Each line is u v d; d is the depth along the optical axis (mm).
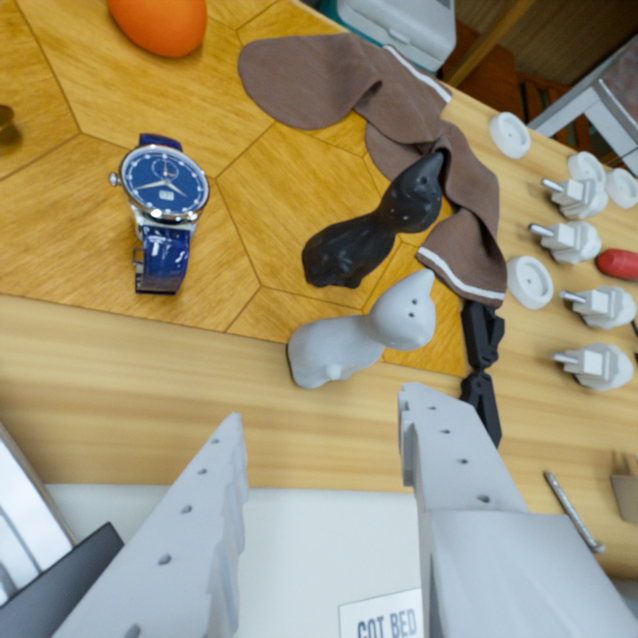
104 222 247
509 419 349
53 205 237
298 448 259
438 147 374
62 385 215
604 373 376
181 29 277
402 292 195
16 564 169
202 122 300
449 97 438
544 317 413
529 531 54
